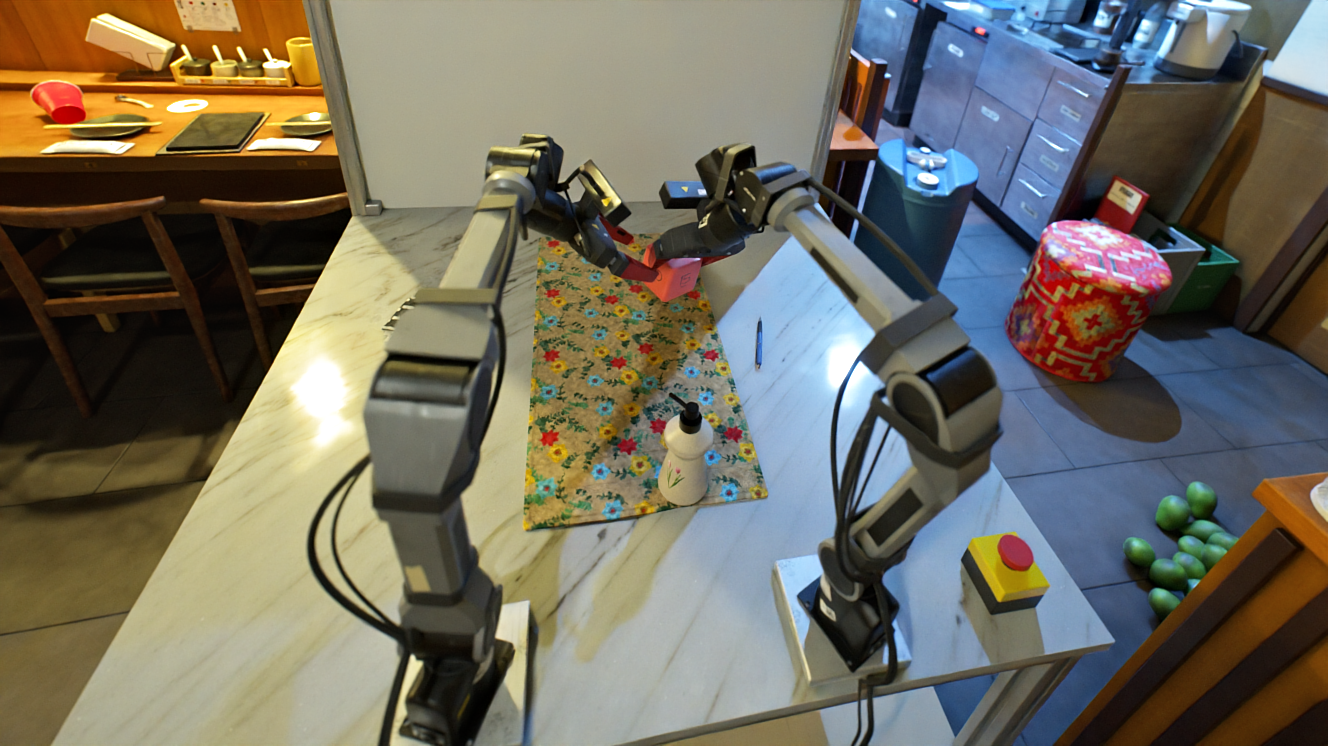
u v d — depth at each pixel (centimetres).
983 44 308.8
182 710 63.4
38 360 187.4
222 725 62.6
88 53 188.1
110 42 182.0
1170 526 166.8
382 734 52.2
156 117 175.1
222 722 62.8
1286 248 230.8
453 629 56.2
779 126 153.2
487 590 57.4
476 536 79.9
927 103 358.4
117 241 171.7
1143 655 98.7
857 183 224.0
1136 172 256.9
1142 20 284.4
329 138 173.2
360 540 78.4
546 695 66.1
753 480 90.0
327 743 61.8
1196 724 90.0
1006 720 88.0
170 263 156.1
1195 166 261.8
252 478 84.4
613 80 138.9
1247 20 243.9
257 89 192.9
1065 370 214.4
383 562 76.3
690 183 82.3
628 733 63.9
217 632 69.1
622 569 77.9
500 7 126.3
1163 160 256.4
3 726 117.1
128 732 61.9
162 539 145.7
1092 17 311.1
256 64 192.5
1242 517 174.5
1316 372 230.0
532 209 73.4
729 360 111.3
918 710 109.3
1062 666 80.8
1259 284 239.6
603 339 112.8
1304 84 226.2
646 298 123.8
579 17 130.4
